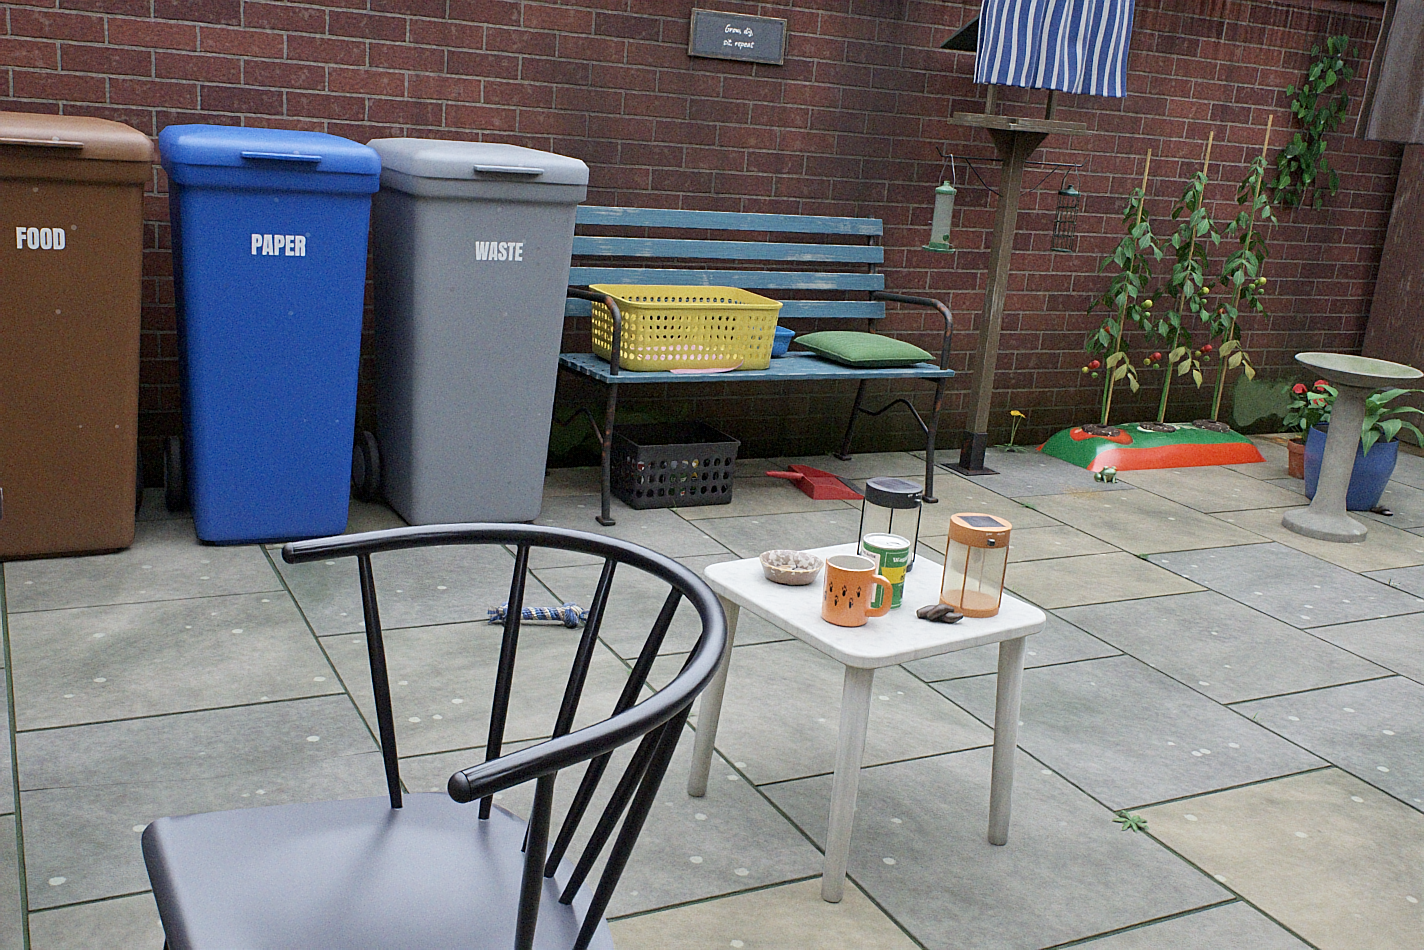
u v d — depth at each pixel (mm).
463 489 3760
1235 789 2705
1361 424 4458
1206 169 5155
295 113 3858
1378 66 3503
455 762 2538
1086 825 2513
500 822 1489
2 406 3169
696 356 4030
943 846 2397
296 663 2893
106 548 3392
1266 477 5253
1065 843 2444
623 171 4348
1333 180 5736
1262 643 3508
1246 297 5759
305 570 3422
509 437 3775
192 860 1341
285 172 3264
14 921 1973
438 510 3745
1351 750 2927
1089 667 3252
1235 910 2279
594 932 1271
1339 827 2590
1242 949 2171
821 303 4618
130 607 3104
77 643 2896
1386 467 4814
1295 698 3176
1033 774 2691
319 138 3353
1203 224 5147
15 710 2587
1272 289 5816
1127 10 3066
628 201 4384
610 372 3883
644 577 3584
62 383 3213
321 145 3293
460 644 3062
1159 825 2538
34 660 2799
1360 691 3251
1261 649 3466
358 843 1415
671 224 4359
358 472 3977
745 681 3003
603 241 4252
